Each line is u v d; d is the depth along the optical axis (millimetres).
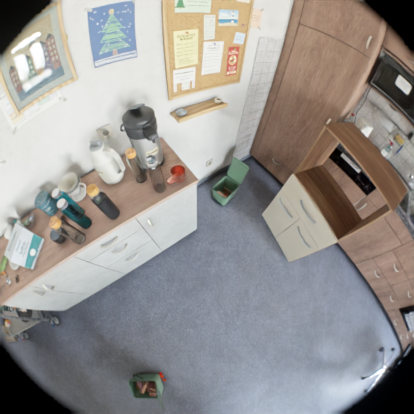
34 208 797
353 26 474
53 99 514
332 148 1065
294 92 1219
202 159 1657
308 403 757
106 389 820
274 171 1957
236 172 1740
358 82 739
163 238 1293
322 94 1029
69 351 958
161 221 1057
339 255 1624
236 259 1587
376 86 729
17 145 503
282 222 1464
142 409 757
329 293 1414
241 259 1589
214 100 1122
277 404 821
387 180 621
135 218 833
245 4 602
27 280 570
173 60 742
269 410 785
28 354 714
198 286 1446
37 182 719
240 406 845
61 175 819
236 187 1851
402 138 867
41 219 755
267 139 1787
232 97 1238
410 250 807
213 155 1723
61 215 782
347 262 1579
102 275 1093
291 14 749
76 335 1072
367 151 717
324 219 1002
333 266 1561
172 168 906
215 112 1266
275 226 1593
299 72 1068
